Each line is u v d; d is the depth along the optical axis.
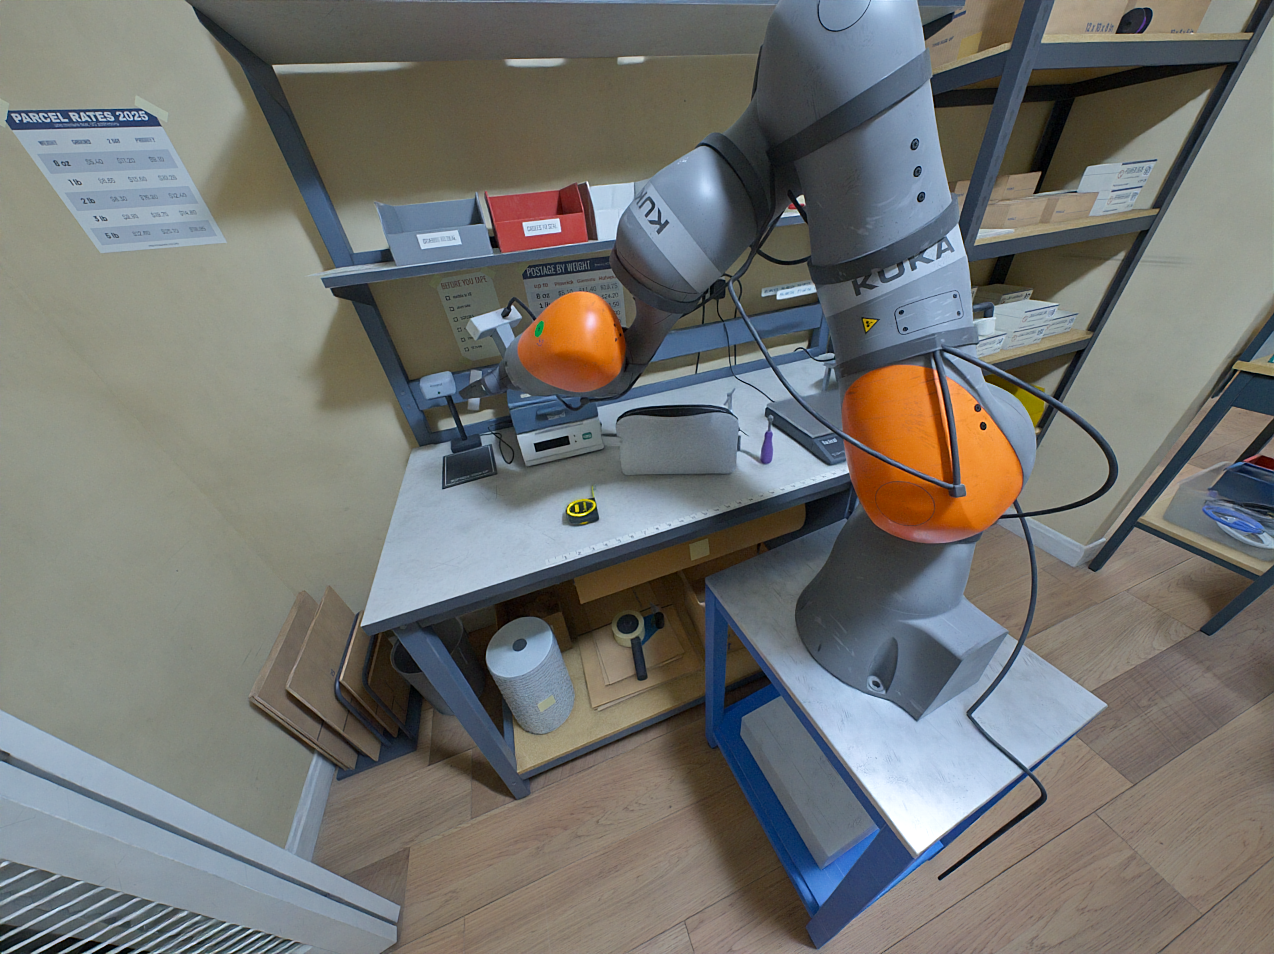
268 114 0.738
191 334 0.906
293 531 1.206
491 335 0.634
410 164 0.884
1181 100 1.109
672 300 0.481
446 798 1.166
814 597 0.663
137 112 0.728
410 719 1.348
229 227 0.840
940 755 0.527
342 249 0.868
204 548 1.033
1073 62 0.847
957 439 0.377
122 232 0.794
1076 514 1.578
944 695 0.545
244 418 1.020
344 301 0.967
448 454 1.079
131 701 0.783
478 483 0.943
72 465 0.793
